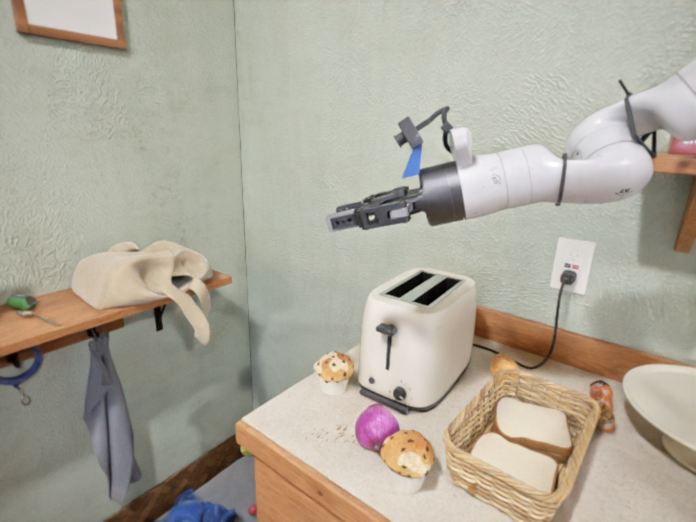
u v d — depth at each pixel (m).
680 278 0.763
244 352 1.659
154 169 1.214
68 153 1.033
